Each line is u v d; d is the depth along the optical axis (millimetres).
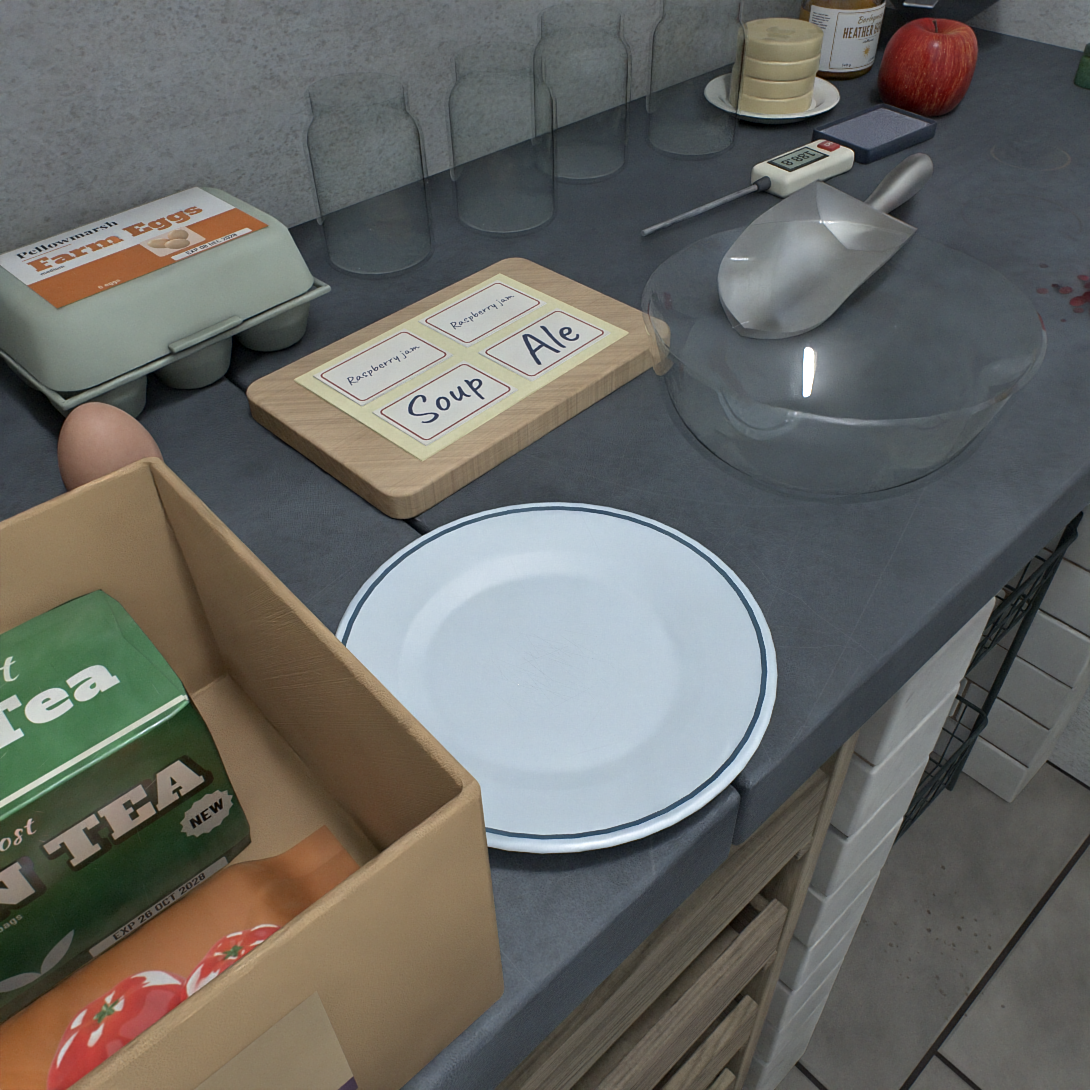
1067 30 911
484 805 325
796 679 379
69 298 463
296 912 285
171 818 290
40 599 307
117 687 278
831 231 631
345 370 509
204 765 288
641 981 508
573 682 371
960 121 788
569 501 458
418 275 619
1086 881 1225
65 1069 248
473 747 350
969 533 438
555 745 351
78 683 279
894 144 736
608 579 410
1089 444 483
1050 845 1261
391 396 493
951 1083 1060
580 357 516
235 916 277
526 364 510
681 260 628
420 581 403
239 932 273
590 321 542
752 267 585
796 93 781
